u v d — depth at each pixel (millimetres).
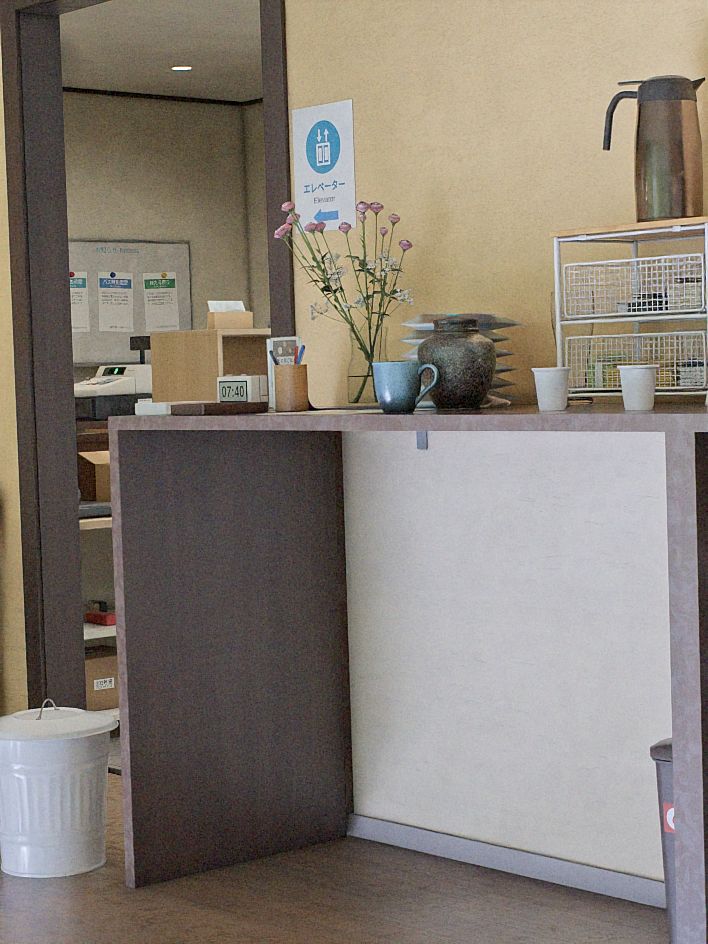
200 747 4285
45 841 4286
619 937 3713
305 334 4617
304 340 4621
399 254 4364
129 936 3823
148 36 8286
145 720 4186
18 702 5654
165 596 4215
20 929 3896
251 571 4371
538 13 4016
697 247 3750
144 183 10010
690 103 3581
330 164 4514
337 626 4544
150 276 10029
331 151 4509
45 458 5521
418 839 4416
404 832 4450
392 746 4476
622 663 3951
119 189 9908
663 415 3037
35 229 5486
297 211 4611
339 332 4528
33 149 5477
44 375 5514
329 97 4506
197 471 4267
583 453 3995
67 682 5583
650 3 3800
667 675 3866
